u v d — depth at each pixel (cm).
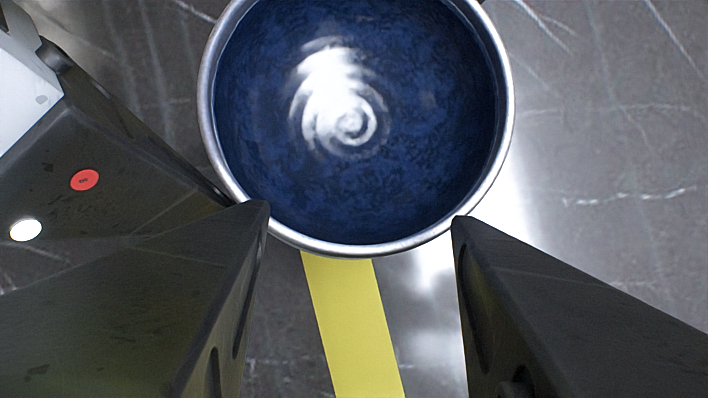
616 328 6.1
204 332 5.4
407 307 19.1
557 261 8.1
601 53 19.5
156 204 10.9
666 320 6.4
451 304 19.2
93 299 5.7
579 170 19.4
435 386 19.1
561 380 5.1
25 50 8.5
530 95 19.4
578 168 19.4
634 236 19.4
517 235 19.3
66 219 9.5
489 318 7.3
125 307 5.6
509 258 8.1
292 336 19.0
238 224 8.5
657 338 6.0
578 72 19.5
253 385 18.9
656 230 19.5
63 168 8.7
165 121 18.9
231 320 6.7
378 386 19.0
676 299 19.4
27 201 8.7
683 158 19.6
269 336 18.9
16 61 7.7
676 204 19.5
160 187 10.6
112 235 10.6
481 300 8.0
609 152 19.5
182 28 19.0
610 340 5.8
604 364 5.3
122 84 18.9
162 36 19.0
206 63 11.9
